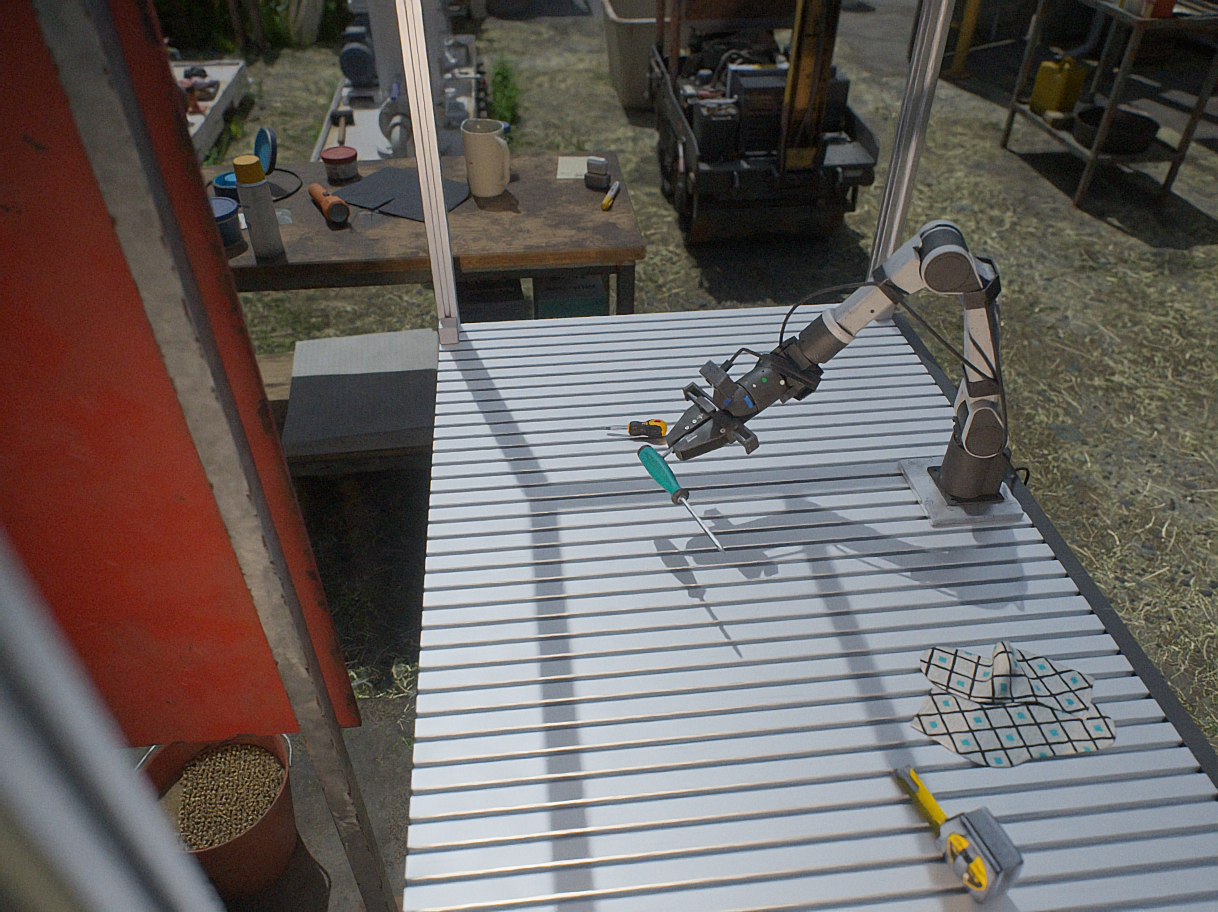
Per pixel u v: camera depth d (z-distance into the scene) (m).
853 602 1.241
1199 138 4.958
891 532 1.348
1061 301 3.565
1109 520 2.586
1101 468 2.766
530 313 3.481
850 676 1.152
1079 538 2.528
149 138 0.763
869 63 6.033
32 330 0.867
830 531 1.350
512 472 1.458
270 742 1.758
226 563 1.087
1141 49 5.950
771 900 0.927
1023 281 3.692
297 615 1.126
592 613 1.229
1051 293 3.615
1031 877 0.947
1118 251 3.904
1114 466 2.774
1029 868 0.953
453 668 1.163
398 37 3.725
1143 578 2.410
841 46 6.345
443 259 1.683
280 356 2.731
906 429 1.545
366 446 2.373
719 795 1.017
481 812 1.004
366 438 2.356
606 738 1.074
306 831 1.849
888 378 1.665
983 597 1.249
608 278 2.683
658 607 1.236
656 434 1.506
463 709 1.108
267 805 1.689
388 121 3.658
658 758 1.053
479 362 1.703
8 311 0.852
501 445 1.509
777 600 1.254
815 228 3.835
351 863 1.488
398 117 3.603
